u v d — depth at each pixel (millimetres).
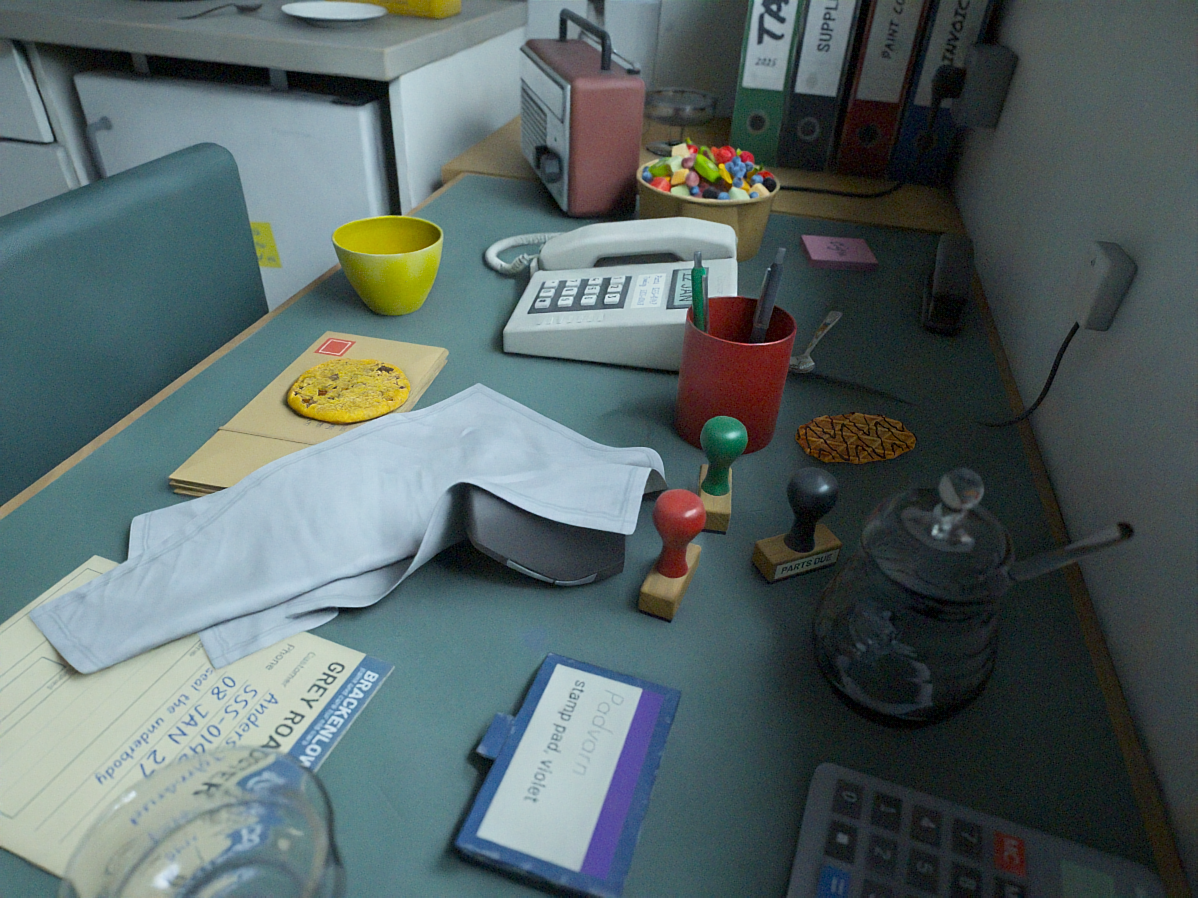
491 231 951
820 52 1127
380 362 645
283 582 452
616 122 930
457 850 349
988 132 1040
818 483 460
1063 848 345
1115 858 341
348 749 386
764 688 428
